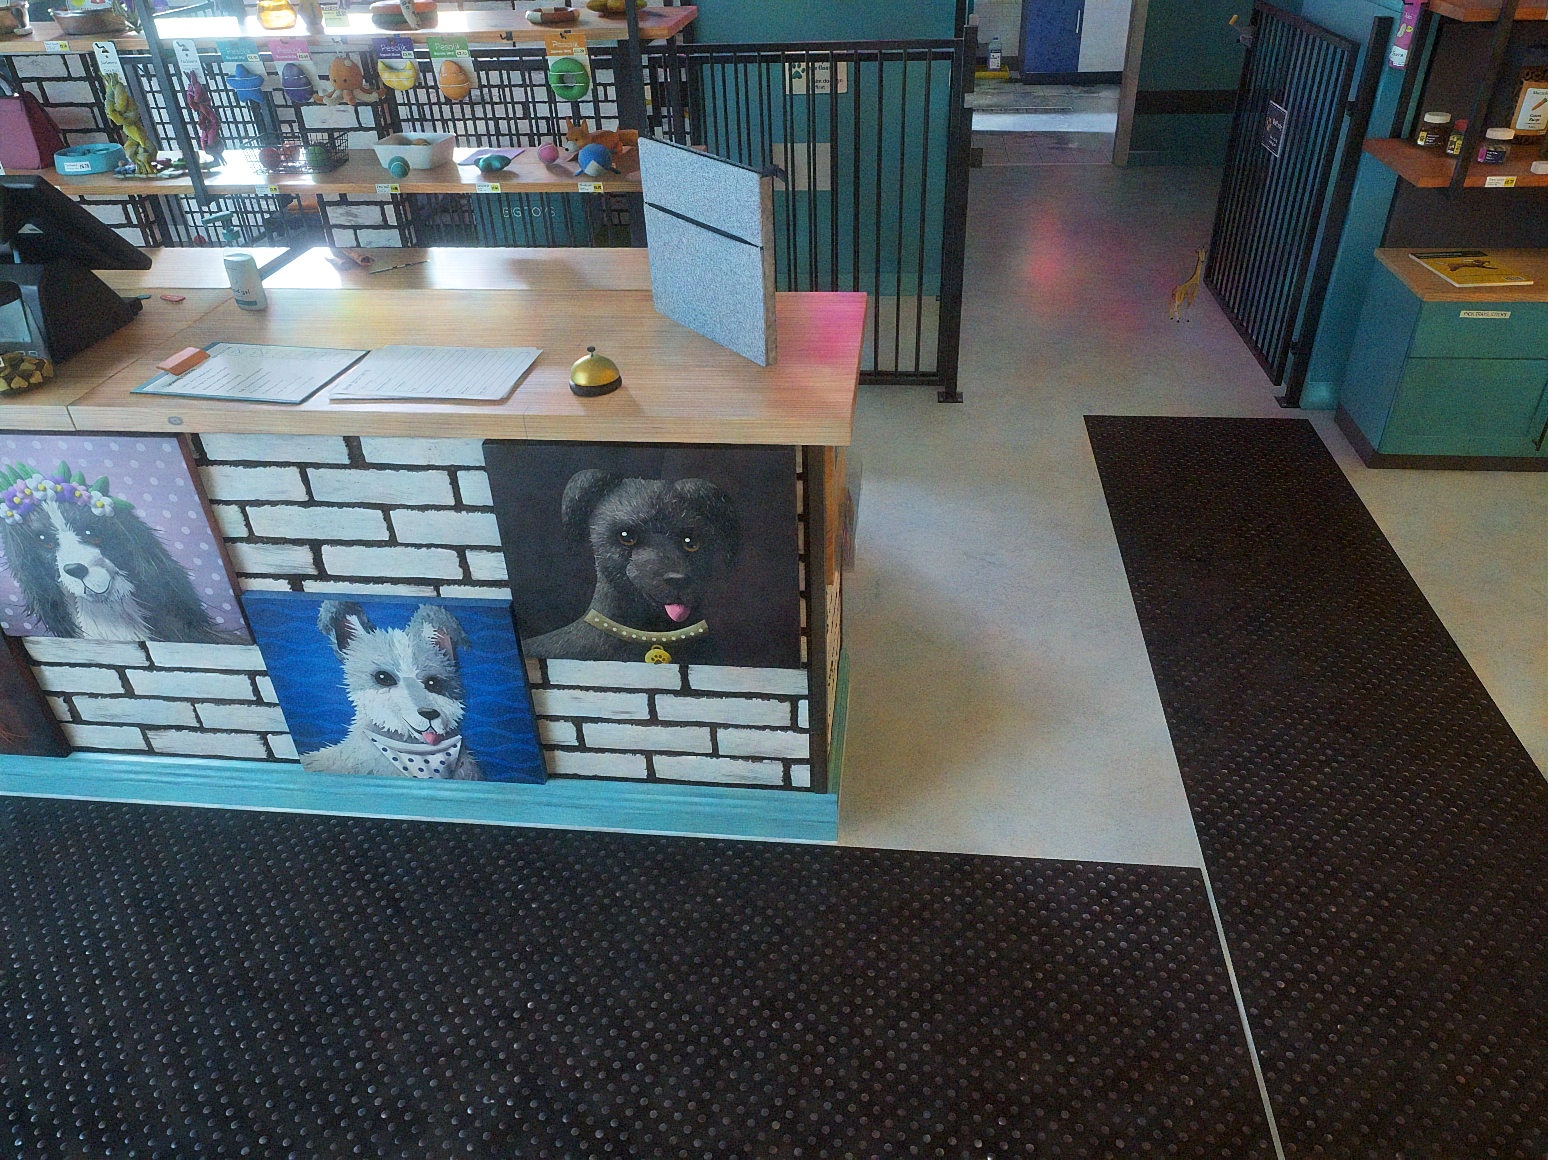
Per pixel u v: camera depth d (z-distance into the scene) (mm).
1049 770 2365
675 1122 1735
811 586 1892
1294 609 2816
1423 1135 1678
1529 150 3050
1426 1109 1712
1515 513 3173
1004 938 2004
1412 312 3147
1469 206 3373
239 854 2238
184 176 3334
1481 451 3298
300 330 2081
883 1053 1822
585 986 1949
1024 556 3071
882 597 2927
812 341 1948
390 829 2282
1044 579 2973
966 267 5159
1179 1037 1828
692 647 1970
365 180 3215
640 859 2191
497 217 5528
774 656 1961
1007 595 2916
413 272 3510
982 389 4011
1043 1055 1809
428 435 1775
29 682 2217
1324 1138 1680
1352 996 1881
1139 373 4082
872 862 2164
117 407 1813
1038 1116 1724
